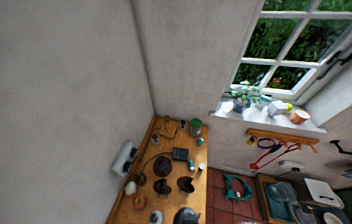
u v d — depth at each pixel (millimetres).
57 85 281
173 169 750
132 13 515
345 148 818
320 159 966
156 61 674
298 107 867
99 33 370
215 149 1247
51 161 293
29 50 227
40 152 268
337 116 661
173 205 627
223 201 1327
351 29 567
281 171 1260
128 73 554
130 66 561
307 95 806
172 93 821
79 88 334
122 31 471
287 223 1105
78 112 342
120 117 545
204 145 858
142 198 602
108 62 424
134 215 603
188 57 616
